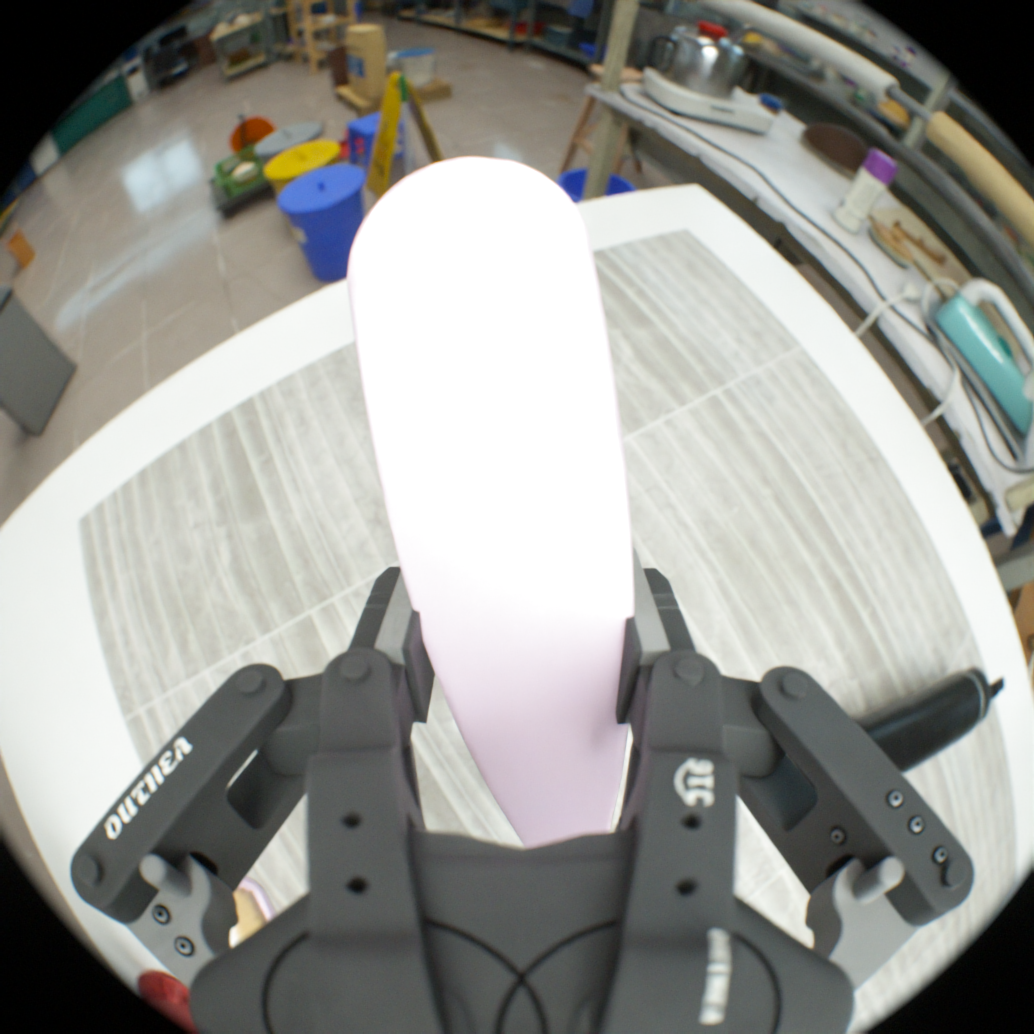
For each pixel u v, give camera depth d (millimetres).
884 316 512
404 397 80
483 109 2095
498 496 83
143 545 353
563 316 75
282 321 446
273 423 403
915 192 1168
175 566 350
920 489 445
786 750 62
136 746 290
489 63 2501
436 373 78
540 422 80
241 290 1486
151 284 1502
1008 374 432
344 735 62
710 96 614
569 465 82
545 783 100
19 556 326
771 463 429
